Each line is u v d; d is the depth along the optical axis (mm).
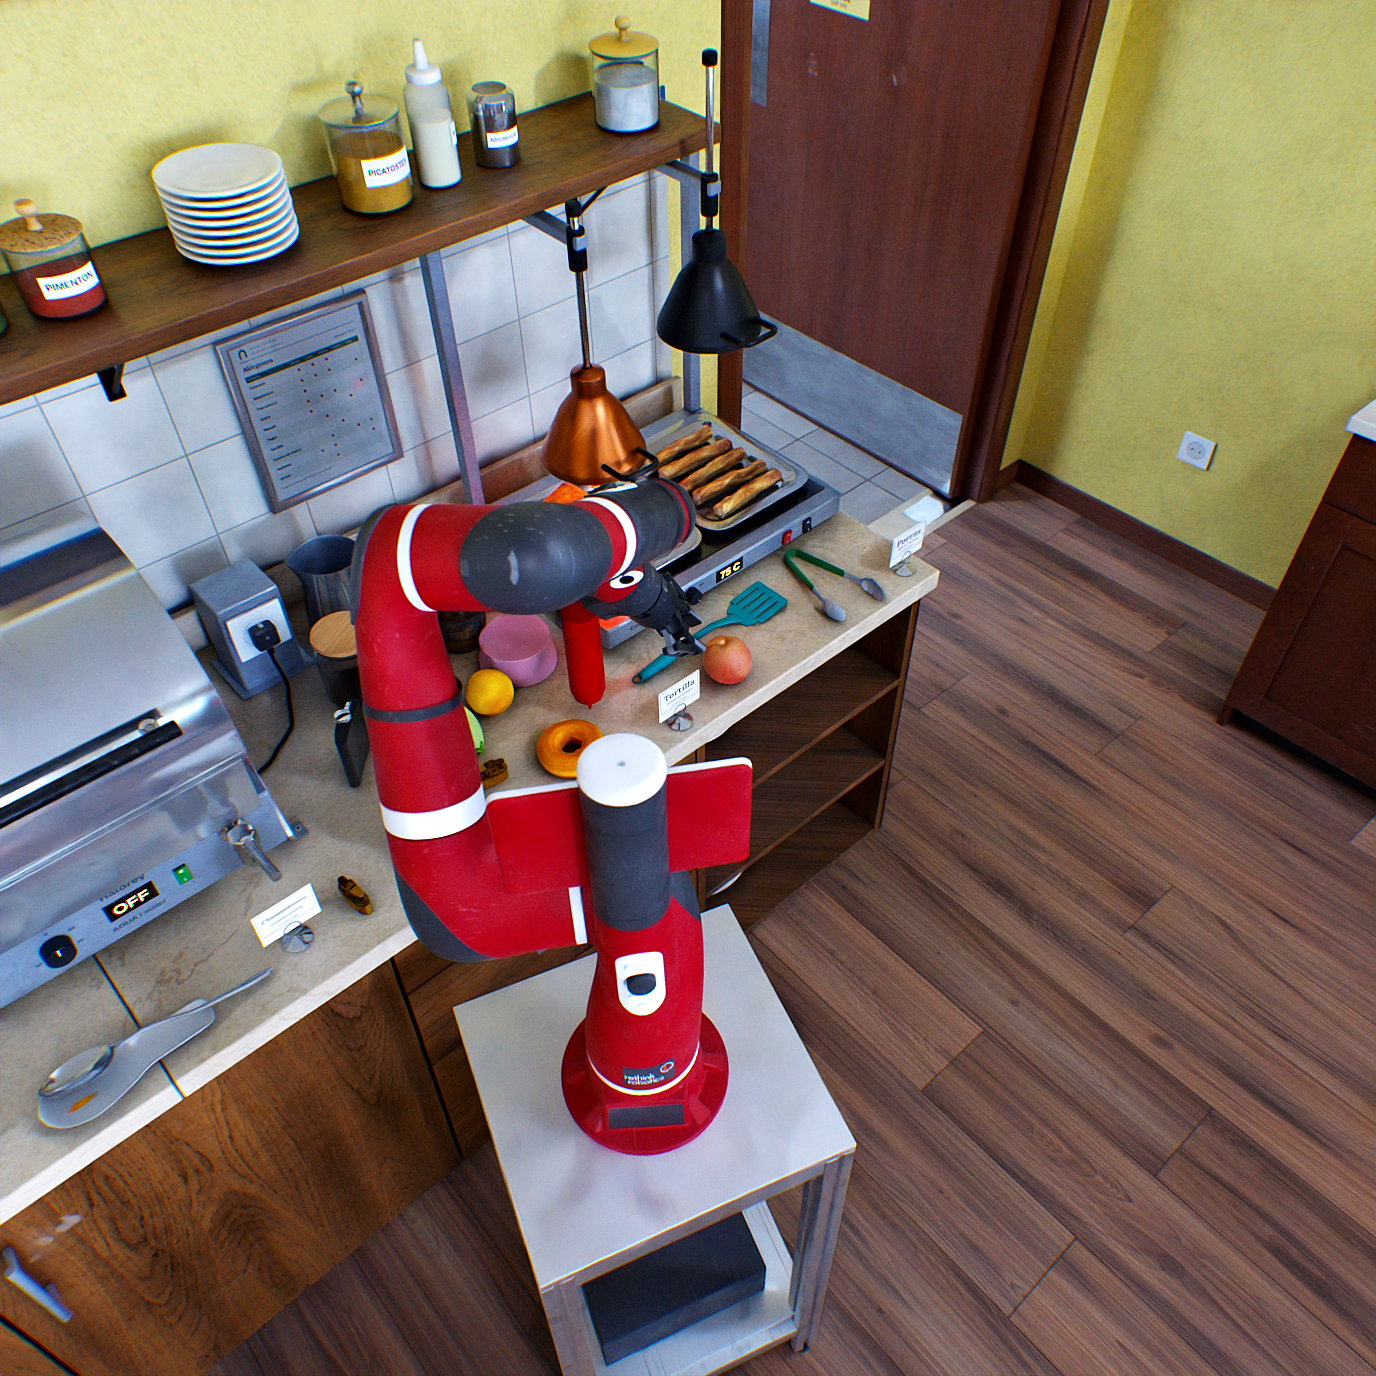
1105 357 3226
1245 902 2593
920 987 2457
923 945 2526
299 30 1564
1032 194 2948
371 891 1601
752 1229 1989
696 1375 1855
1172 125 2800
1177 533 3329
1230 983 2458
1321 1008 2419
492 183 1665
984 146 2924
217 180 1463
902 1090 2305
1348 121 2539
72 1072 1414
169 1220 1617
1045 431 3498
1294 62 2562
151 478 1752
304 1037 1594
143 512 1773
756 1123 1451
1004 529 3505
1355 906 2584
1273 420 2959
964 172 3002
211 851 1559
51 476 1655
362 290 1806
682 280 1858
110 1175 1482
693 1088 1448
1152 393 3172
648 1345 1872
